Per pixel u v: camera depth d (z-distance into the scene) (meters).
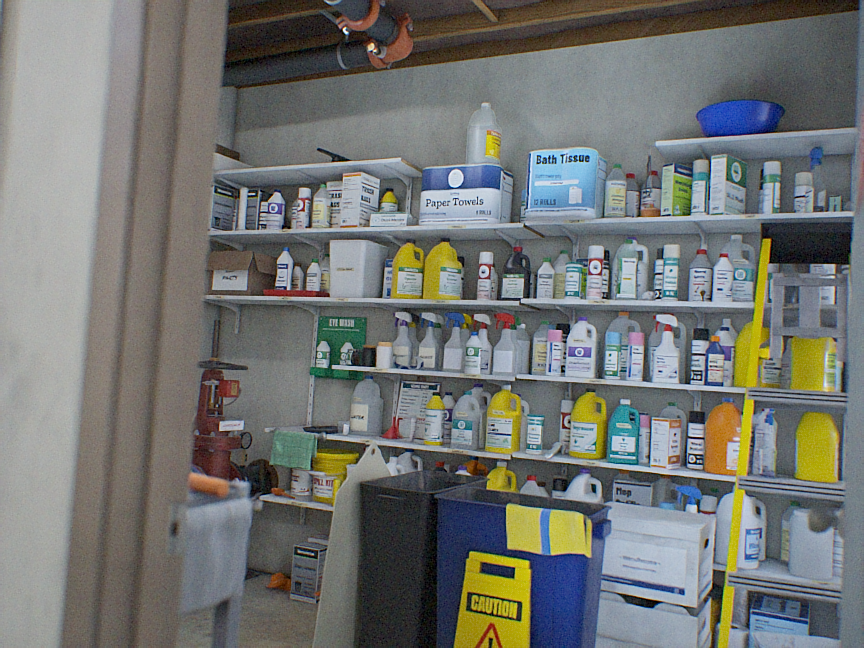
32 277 1.145
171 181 1.110
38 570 1.093
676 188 3.242
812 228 2.918
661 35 3.600
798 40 3.343
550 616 2.392
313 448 3.848
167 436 1.109
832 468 3.017
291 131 4.479
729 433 3.063
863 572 0.838
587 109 3.726
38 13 1.185
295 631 3.439
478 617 2.441
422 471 3.179
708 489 3.362
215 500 1.460
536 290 3.724
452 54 4.064
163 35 1.099
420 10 3.648
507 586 2.422
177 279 1.116
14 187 1.178
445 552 2.550
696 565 2.689
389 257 4.135
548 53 3.834
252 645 3.240
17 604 1.106
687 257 3.474
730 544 2.602
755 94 3.402
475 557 2.479
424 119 4.107
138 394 1.079
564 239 3.726
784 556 3.122
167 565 1.137
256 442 4.418
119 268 1.054
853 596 1.051
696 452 3.219
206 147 1.181
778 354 2.816
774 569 3.021
